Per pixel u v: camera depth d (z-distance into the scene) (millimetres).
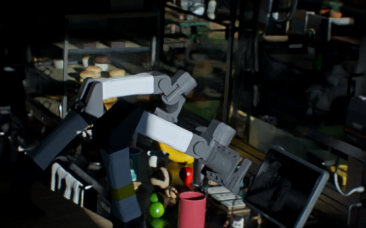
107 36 3760
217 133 2408
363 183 2607
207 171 2515
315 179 2366
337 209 2720
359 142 2292
